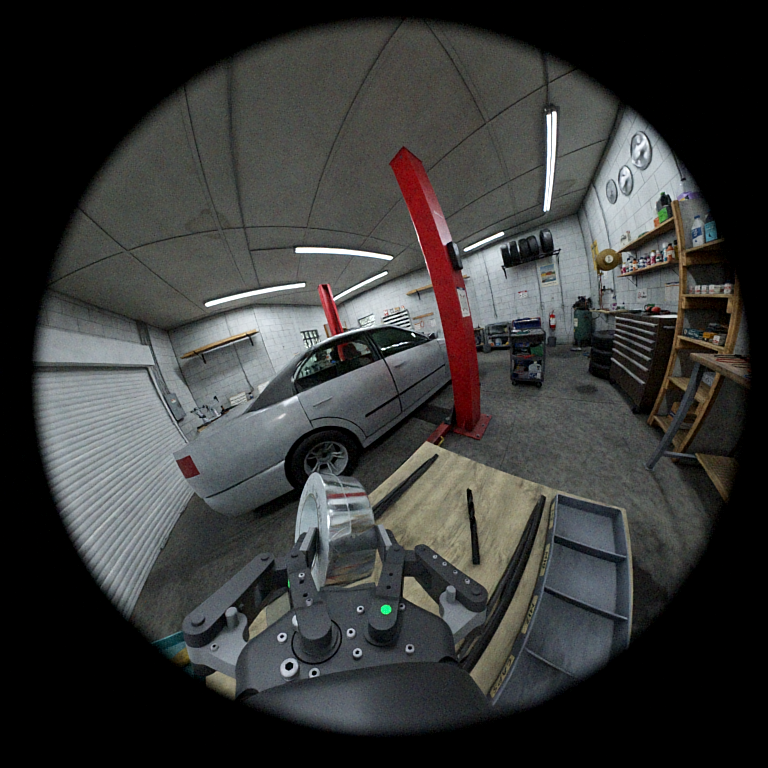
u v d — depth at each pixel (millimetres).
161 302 969
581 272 1767
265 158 441
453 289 1025
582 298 1815
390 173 1003
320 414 1110
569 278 2035
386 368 1565
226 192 523
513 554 119
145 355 875
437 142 630
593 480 460
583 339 2057
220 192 486
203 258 994
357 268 3373
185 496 902
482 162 811
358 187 1126
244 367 2889
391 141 615
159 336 1292
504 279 3274
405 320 5078
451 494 269
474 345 1298
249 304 2790
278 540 692
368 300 5429
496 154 664
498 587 85
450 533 192
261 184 651
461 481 291
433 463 370
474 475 292
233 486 665
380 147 667
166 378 1370
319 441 1110
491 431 1334
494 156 696
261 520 850
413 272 4500
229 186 491
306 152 544
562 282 2200
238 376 2797
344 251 2379
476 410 1444
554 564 77
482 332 4493
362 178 1009
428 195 795
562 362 1980
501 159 709
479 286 3911
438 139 596
